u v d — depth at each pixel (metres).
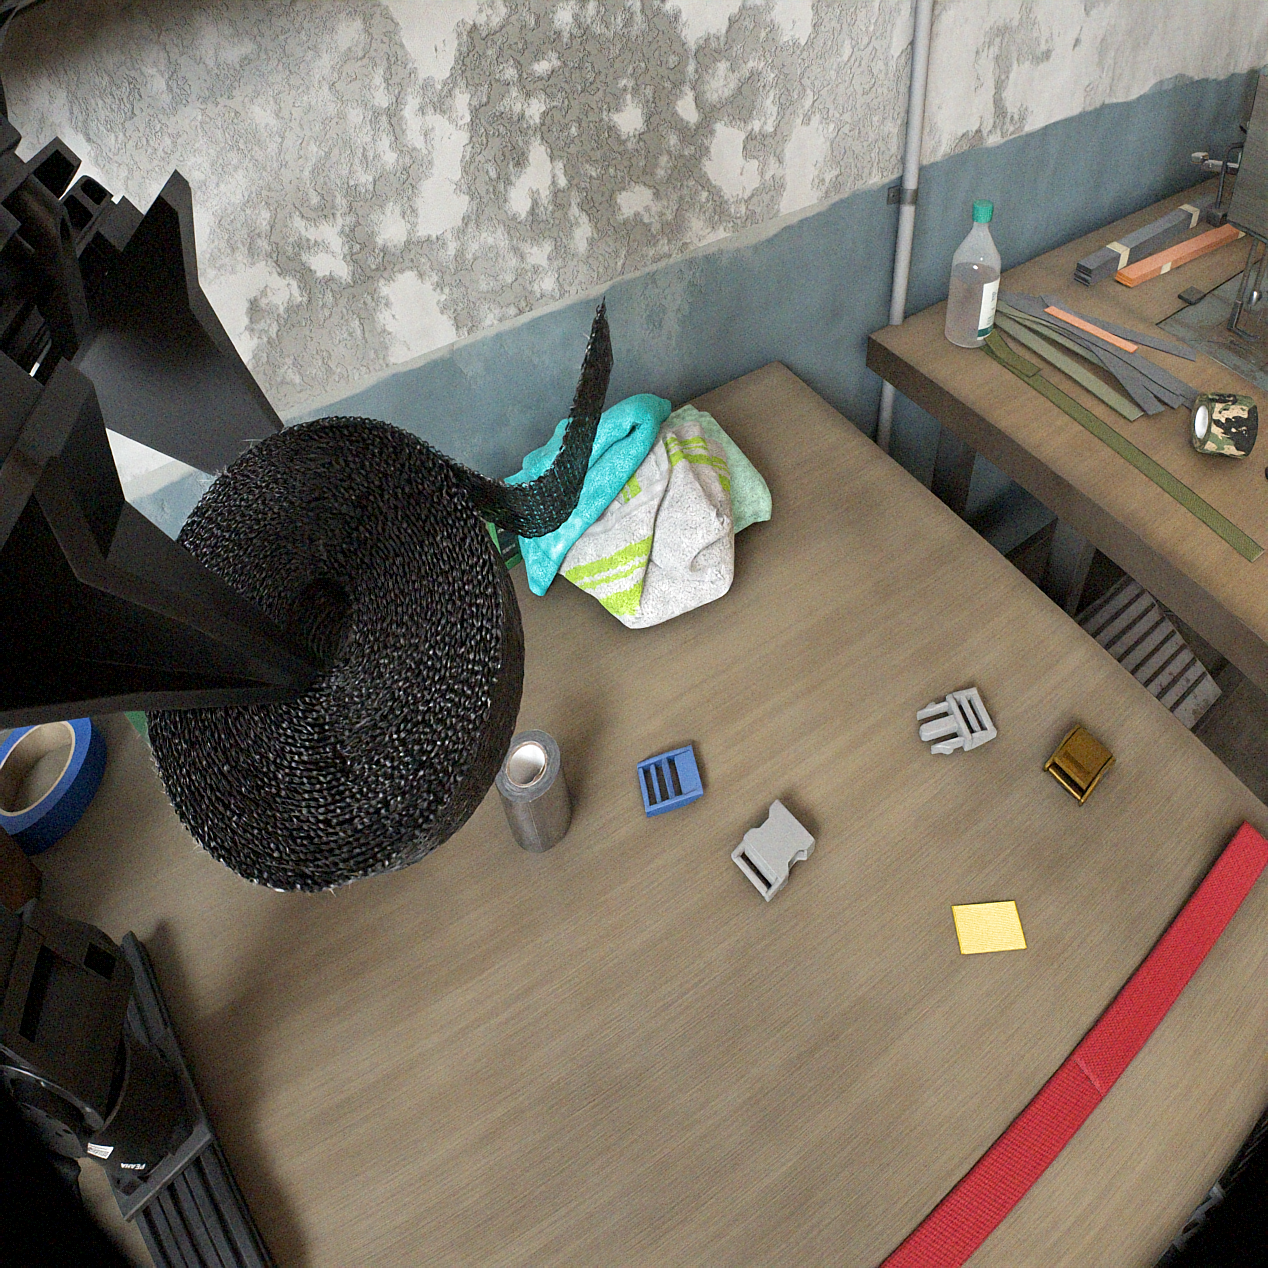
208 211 0.510
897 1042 0.373
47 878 0.476
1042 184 0.975
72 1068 0.257
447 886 0.461
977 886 0.425
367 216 0.571
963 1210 0.315
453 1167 0.352
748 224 0.761
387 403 0.650
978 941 0.402
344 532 0.180
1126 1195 0.303
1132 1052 0.346
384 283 0.602
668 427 0.662
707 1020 0.393
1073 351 0.844
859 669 0.544
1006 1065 0.357
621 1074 0.378
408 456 0.186
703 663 0.563
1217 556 0.602
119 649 0.136
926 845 0.447
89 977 0.283
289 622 0.176
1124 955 0.383
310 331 0.588
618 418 0.616
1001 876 0.427
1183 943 0.378
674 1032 0.390
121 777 0.536
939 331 0.901
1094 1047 0.352
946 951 0.402
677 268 0.741
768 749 0.506
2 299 0.128
